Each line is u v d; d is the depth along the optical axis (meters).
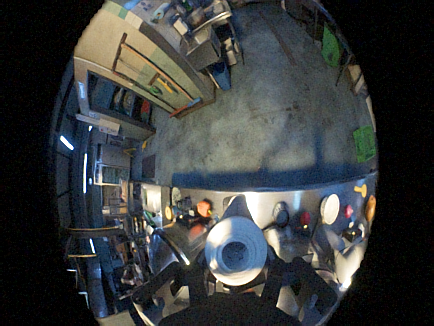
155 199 0.883
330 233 0.173
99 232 1.131
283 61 1.013
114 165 2.959
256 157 1.234
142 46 0.547
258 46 1.238
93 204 2.054
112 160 2.836
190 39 0.893
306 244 0.195
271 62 1.128
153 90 1.116
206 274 0.083
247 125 1.320
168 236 0.384
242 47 1.410
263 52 1.193
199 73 1.159
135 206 3.328
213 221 0.531
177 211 0.703
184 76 1.093
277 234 0.324
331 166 0.648
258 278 0.180
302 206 0.355
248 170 1.276
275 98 1.118
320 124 0.753
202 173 1.639
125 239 3.367
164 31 0.551
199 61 0.950
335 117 0.571
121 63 0.576
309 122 0.854
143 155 3.009
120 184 2.055
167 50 0.700
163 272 0.060
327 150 0.694
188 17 0.733
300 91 0.904
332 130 0.628
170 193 0.859
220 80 1.326
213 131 1.594
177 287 0.063
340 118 0.504
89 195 1.902
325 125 0.702
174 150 2.056
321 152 0.753
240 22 1.455
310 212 0.324
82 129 1.498
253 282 0.179
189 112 1.900
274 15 0.943
